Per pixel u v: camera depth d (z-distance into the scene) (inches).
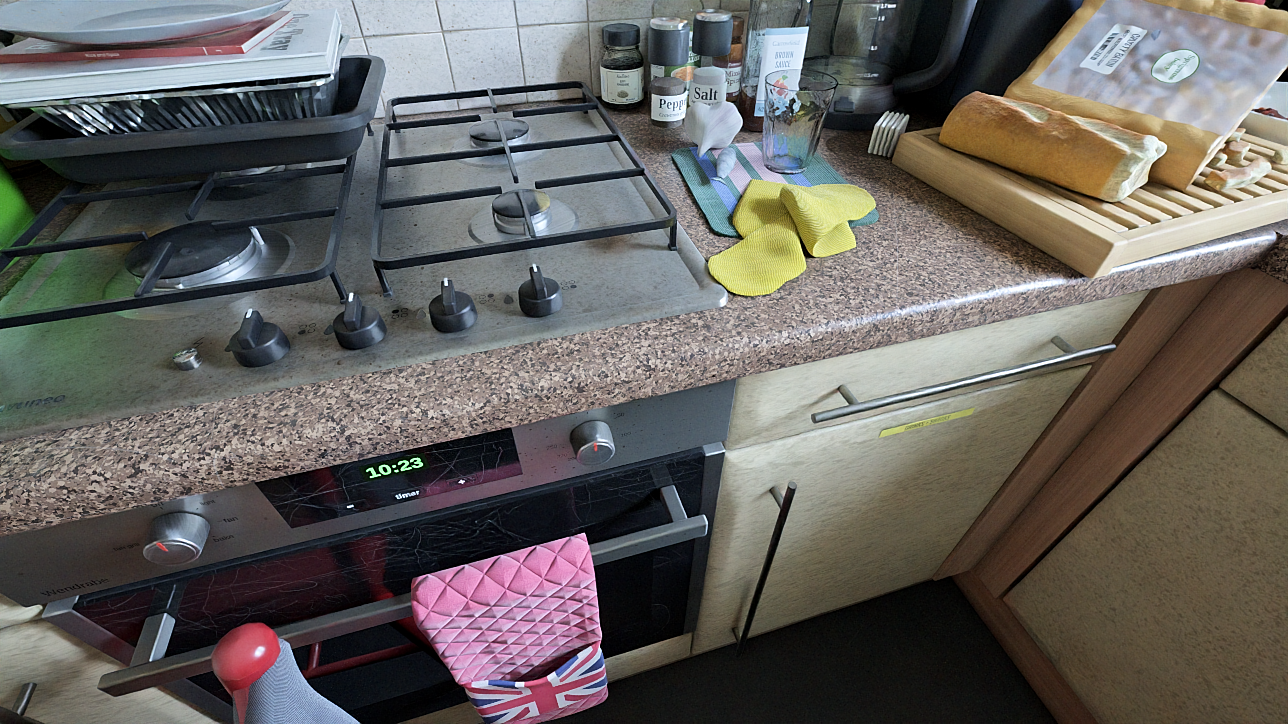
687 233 21.70
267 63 19.98
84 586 17.21
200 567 18.73
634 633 32.19
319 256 20.33
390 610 19.05
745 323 17.60
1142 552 30.28
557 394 16.00
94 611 18.08
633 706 41.55
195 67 19.39
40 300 18.40
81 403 14.97
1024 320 22.41
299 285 18.99
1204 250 20.90
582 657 24.23
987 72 26.98
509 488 20.00
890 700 41.79
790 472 25.15
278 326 16.37
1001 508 36.03
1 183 19.91
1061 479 34.15
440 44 29.54
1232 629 26.86
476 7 28.91
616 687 42.49
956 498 32.75
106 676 17.47
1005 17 25.48
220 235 19.48
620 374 16.26
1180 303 25.08
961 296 18.71
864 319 17.91
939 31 28.53
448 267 19.78
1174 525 28.45
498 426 16.17
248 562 18.86
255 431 14.39
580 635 23.72
